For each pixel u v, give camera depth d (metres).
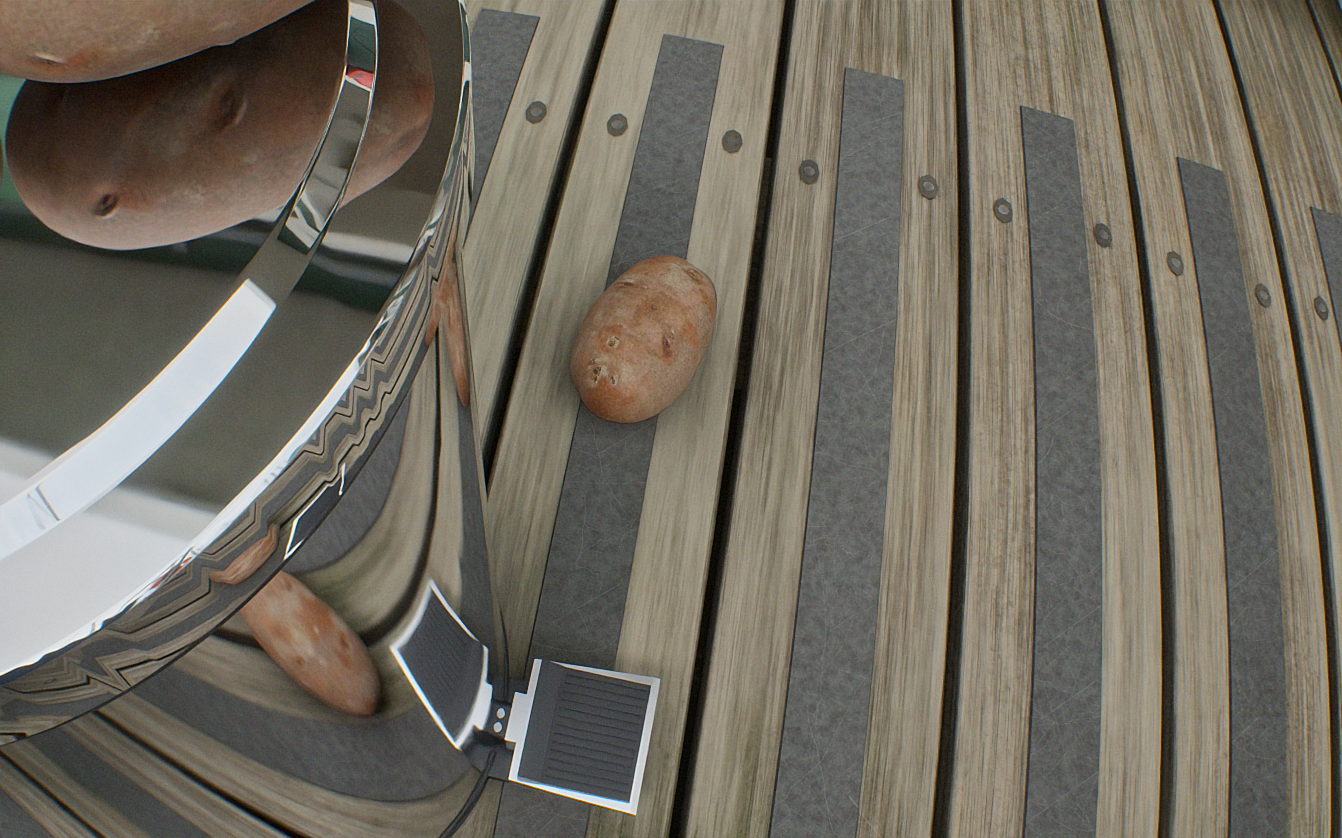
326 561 0.217
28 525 0.156
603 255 0.698
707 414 0.653
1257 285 0.756
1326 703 0.603
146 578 0.157
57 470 0.158
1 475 0.156
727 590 0.603
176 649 0.176
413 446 0.239
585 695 0.526
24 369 0.165
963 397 0.692
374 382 0.188
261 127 0.194
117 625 0.156
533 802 0.535
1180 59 0.873
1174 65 0.867
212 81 0.199
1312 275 0.773
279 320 0.181
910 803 0.556
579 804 0.537
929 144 0.777
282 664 0.227
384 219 0.193
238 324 0.177
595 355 0.603
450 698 0.380
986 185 0.764
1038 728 0.579
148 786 0.229
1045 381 0.688
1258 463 0.679
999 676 0.594
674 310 0.613
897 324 0.698
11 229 0.178
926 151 0.773
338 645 0.248
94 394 0.165
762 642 0.591
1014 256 0.736
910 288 0.713
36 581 0.154
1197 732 0.588
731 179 0.738
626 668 0.576
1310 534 0.660
